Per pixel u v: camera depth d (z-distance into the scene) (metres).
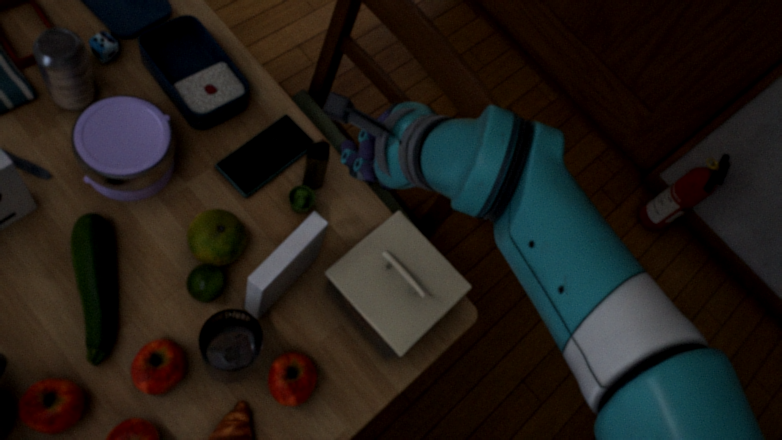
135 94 1.028
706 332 1.943
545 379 1.758
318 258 0.991
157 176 0.923
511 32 2.210
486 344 1.758
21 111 0.971
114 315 0.863
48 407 0.776
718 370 0.310
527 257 0.385
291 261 0.845
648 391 0.307
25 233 0.902
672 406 0.302
